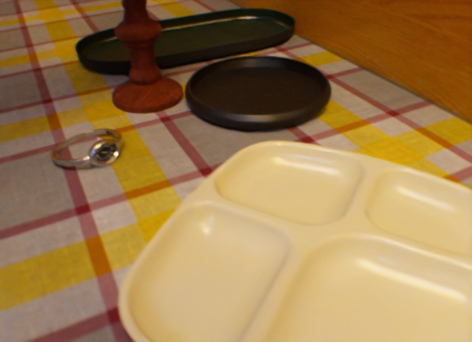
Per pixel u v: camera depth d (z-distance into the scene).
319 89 0.440
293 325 0.216
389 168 0.301
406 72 0.441
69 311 0.236
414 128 0.381
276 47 0.558
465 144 0.358
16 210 0.308
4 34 0.646
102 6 0.751
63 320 0.232
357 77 0.473
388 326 0.218
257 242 0.264
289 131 0.385
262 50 0.551
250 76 0.472
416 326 0.217
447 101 0.405
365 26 0.475
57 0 0.800
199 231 0.276
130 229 0.288
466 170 0.328
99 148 0.340
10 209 0.309
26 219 0.300
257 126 0.376
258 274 0.247
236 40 0.574
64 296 0.245
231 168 0.314
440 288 0.232
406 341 0.211
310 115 0.386
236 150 0.362
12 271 0.261
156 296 0.236
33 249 0.276
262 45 0.540
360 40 0.489
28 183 0.334
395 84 0.455
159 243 0.252
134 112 0.422
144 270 0.238
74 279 0.255
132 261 0.265
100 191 0.323
